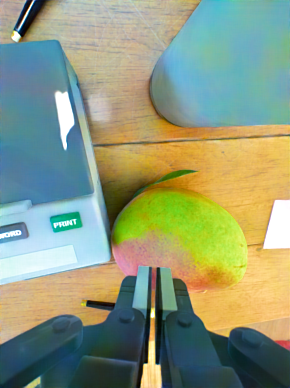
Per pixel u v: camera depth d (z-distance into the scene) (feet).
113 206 0.891
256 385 0.188
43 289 0.952
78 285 0.974
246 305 1.182
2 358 0.175
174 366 0.174
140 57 0.747
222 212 0.632
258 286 1.155
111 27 0.708
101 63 0.733
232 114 0.384
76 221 0.581
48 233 0.592
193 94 0.438
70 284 0.966
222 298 1.139
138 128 0.816
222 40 0.288
